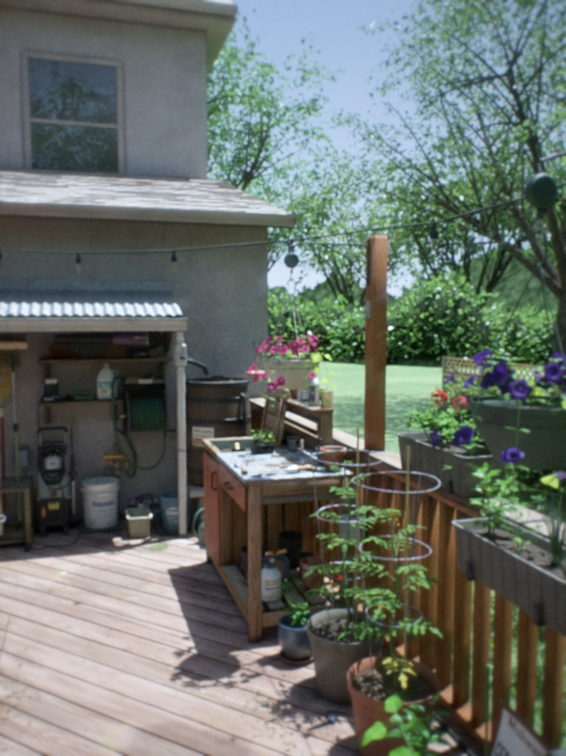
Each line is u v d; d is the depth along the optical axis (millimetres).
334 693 3053
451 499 2807
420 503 3254
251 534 3588
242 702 3076
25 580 4524
